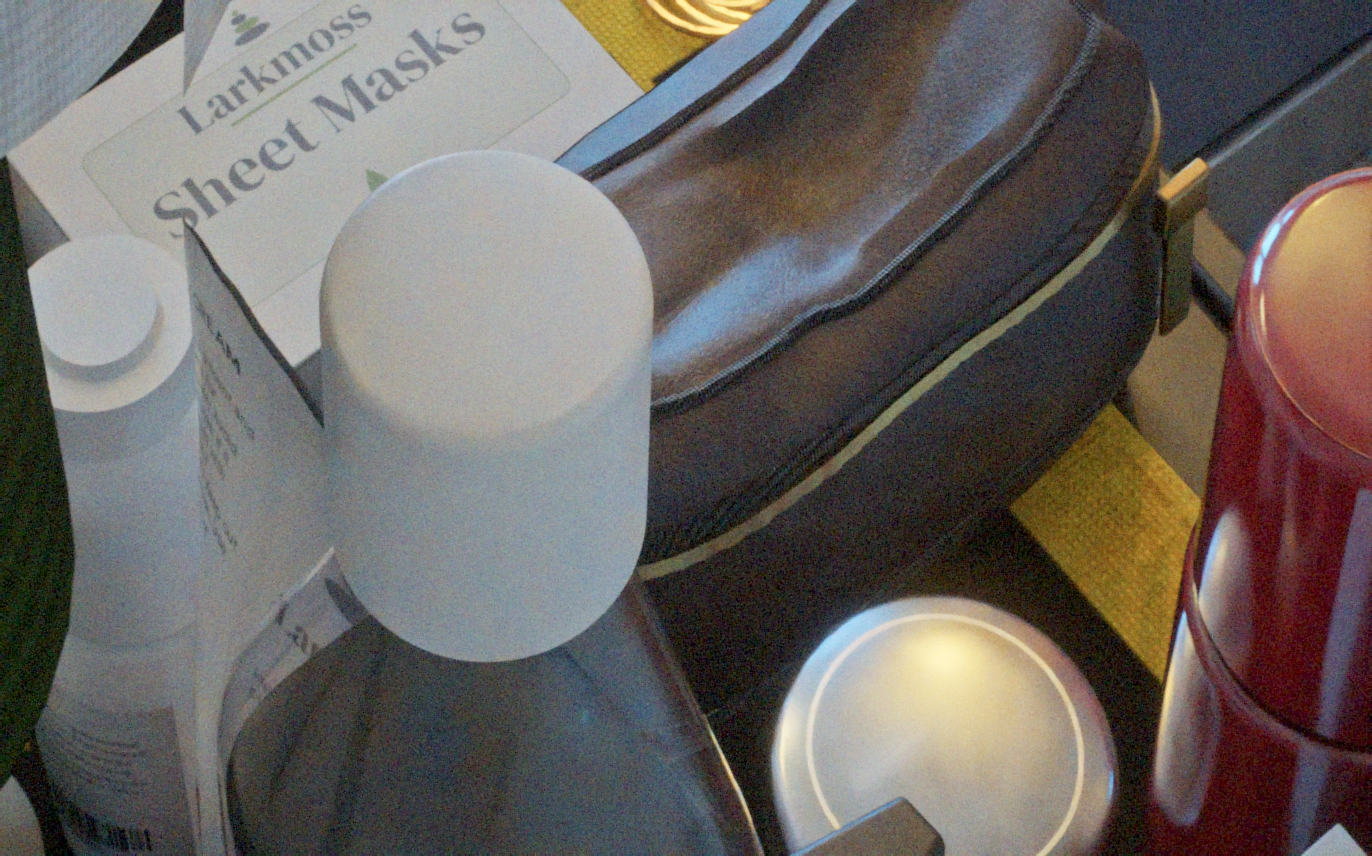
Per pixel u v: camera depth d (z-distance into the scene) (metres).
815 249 0.640
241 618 0.521
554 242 0.390
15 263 0.357
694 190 0.644
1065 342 0.658
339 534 0.398
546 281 0.387
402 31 0.696
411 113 0.684
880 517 0.637
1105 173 0.656
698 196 0.643
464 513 0.380
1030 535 0.680
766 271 0.634
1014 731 0.588
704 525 0.610
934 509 0.649
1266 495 0.510
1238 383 0.510
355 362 0.379
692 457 0.609
